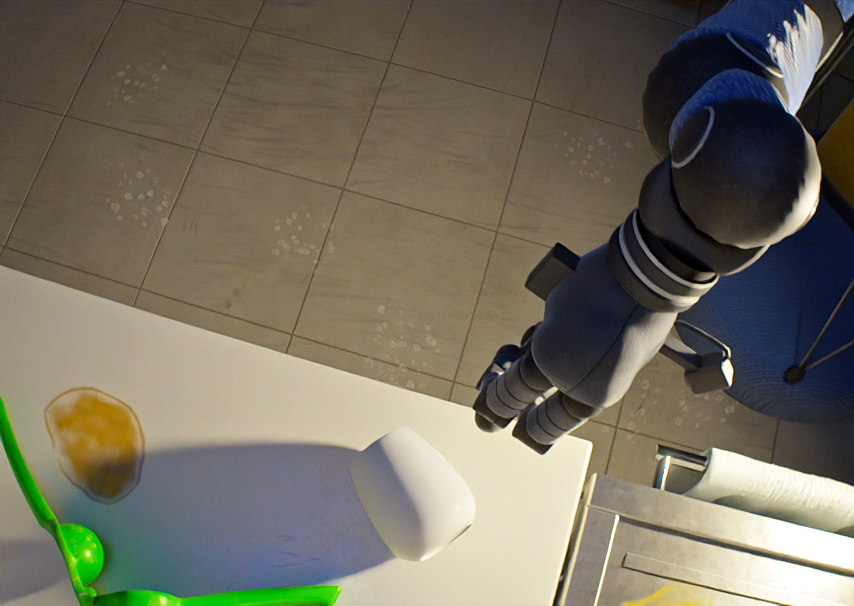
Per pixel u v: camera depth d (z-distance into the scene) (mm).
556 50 1968
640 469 1677
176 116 1878
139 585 739
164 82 1905
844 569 785
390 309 1760
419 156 1868
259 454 781
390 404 800
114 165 1836
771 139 443
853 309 1603
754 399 1670
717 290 1614
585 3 2015
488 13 1993
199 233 1795
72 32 1942
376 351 1732
